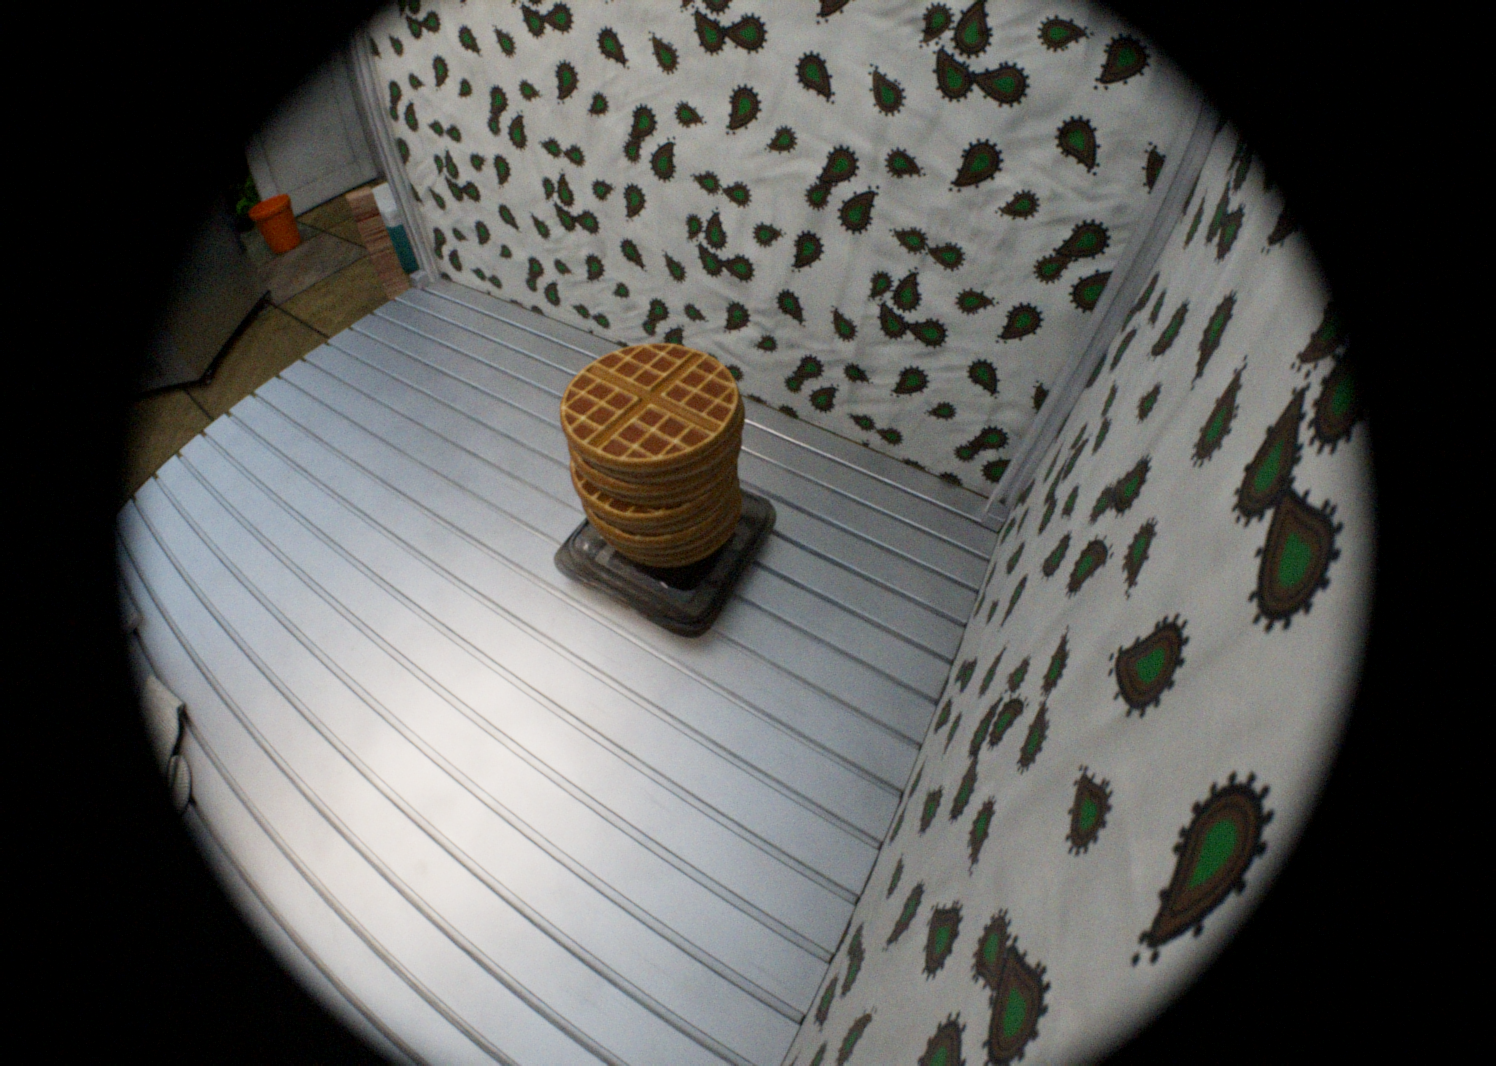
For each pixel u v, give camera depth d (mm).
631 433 502
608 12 580
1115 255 511
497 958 453
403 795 532
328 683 597
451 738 571
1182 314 335
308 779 532
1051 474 579
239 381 2107
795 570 718
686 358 566
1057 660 307
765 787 559
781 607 685
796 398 870
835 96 541
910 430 800
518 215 895
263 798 513
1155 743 171
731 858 517
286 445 821
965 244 584
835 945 475
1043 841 215
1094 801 192
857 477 822
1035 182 505
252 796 513
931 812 415
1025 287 582
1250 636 145
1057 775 235
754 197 671
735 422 521
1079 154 467
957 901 271
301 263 2717
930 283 636
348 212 3107
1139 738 183
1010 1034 157
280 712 572
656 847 531
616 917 482
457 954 452
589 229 842
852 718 605
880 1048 251
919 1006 240
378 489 773
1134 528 279
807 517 772
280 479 778
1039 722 289
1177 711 167
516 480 808
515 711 594
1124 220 485
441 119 821
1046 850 209
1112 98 419
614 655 638
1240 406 208
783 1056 419
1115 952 133
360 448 821
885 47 485
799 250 693
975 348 663
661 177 715
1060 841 201
